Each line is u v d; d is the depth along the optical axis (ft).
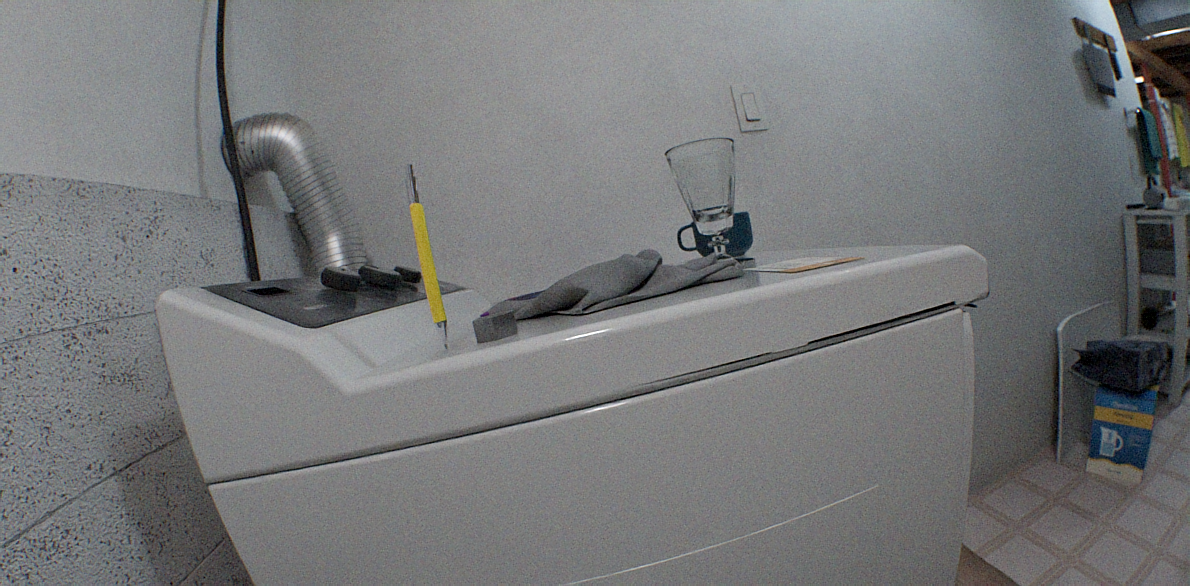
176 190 1.403
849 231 3.486
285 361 0.853
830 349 1.070
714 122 3.185
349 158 2.784
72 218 0.635
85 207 0.692
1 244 0.333
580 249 3.170
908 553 1.234
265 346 0.839
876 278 1.056
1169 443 3.162
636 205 3.188
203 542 1.062
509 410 0.957
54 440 0.514
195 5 1.289
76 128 0.692
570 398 0.974
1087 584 2.347
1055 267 4.030
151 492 0.883
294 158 1.982
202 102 1.541
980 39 3.465
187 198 1.266
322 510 0.919
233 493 0.868
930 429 1.167
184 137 1.429
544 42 2.895
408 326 1.483
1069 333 4.086
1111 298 4.385
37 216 0.475
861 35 3.259
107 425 0.751
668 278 1.345
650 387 1.005
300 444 0.884
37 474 0.420
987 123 3.600
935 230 3.635
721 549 1.097
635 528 1.052
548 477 0.999
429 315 1.775
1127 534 2.518
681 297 1.123
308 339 0.893
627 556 1.061
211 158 1.676
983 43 3.477
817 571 1.167
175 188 1.394
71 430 0.592
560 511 1.016
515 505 0.996
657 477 1.041
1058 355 4.230
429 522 0.968
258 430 0.859
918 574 1.263
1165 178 6.436
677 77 3.090
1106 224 4.189
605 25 2.943
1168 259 3.716
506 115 2.941
